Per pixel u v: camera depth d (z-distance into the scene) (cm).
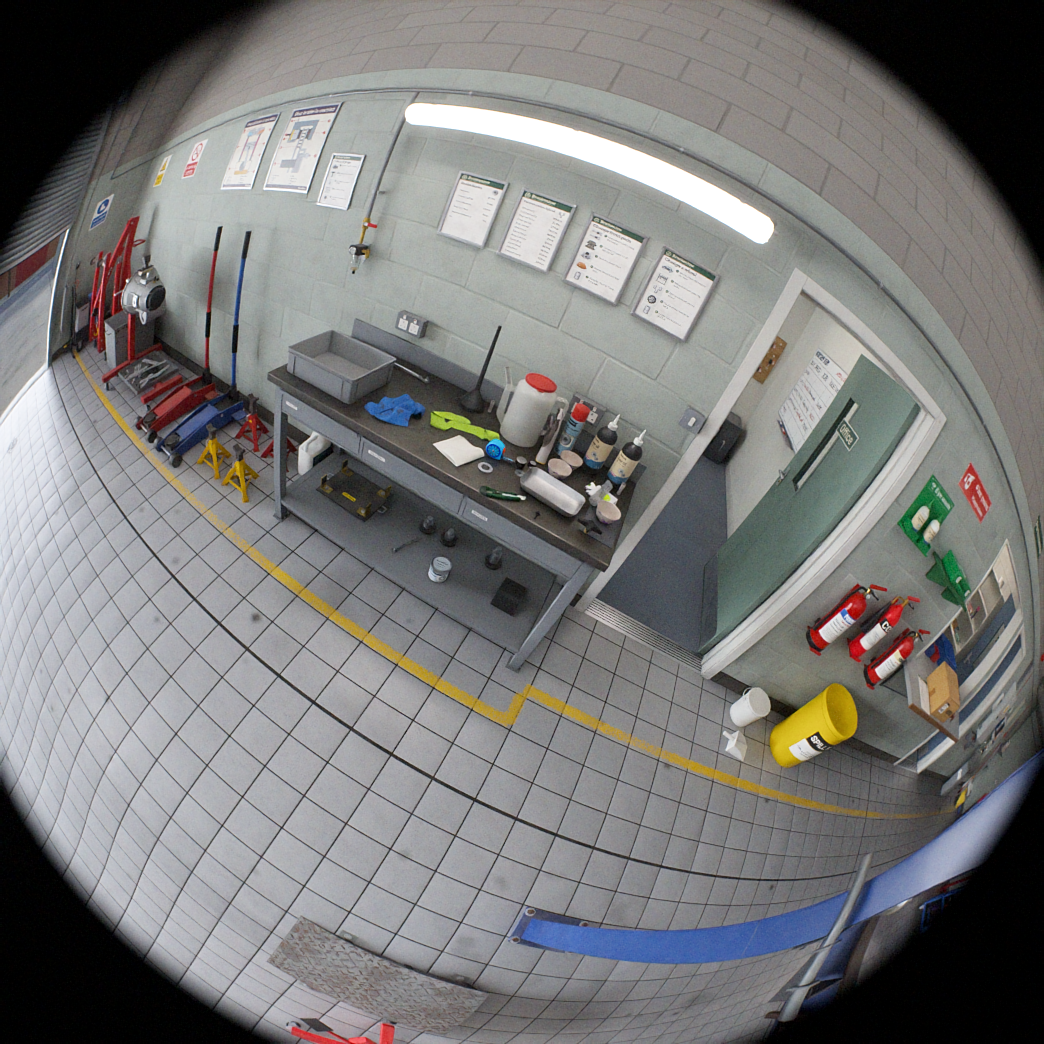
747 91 75.3
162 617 155.0
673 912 130.1
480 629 205.1
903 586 162.5
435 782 159.3
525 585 233.0
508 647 204.9
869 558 166.2
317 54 94.0
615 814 169.9
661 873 148.5
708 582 301.1
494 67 105.1
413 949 95.1
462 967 92.5
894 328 110.6
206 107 112.6
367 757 156.8
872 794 200.2
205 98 99.5
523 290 168.6
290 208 175.8
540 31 82.2
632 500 204.1
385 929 99.9
